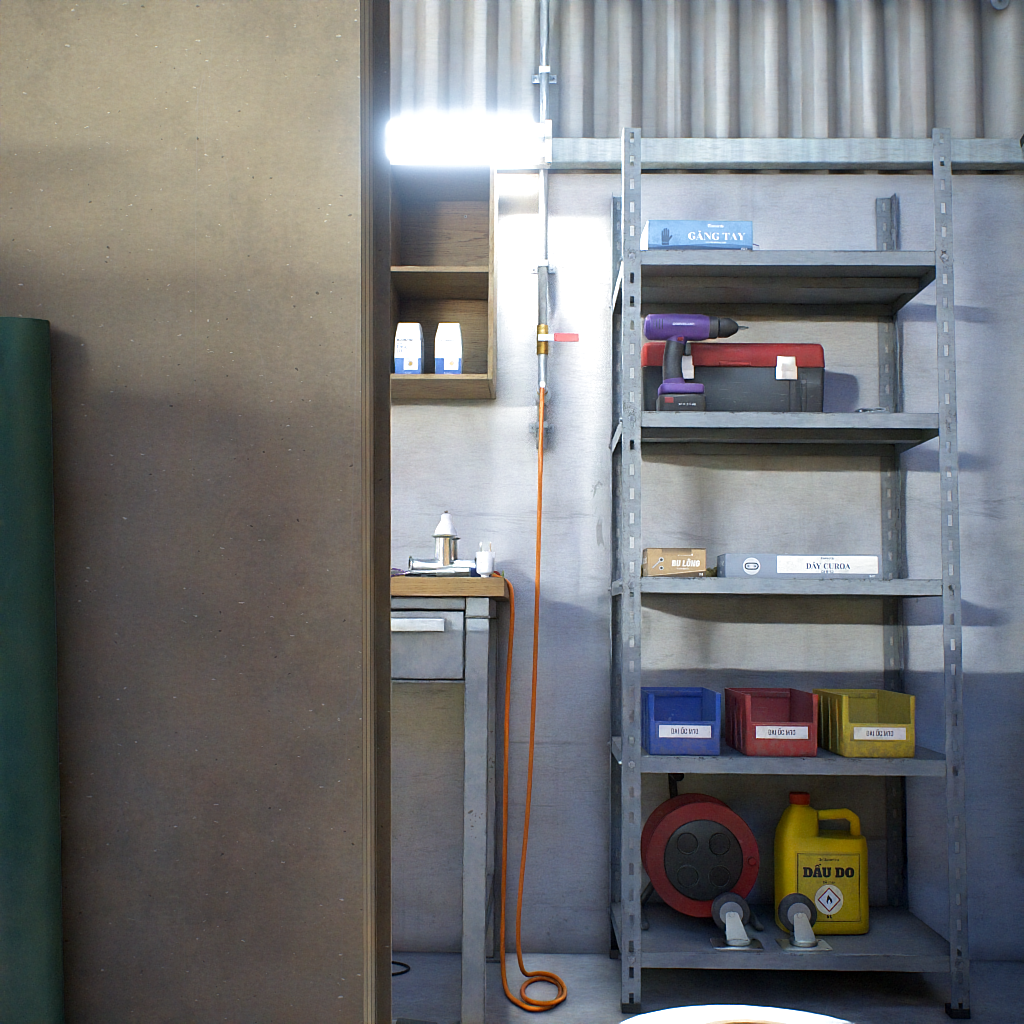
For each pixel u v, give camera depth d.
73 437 0.471
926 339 2.906
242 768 0.480
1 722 0.452
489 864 2.754
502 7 3.025
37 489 0.452
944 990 2.546
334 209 0.463
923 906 2.792
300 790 0.480
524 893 2.813
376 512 0.514
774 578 2.446
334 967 0.485
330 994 0.485
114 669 0.478
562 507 2.888
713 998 2.478
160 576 0.475
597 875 2.813
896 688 2.832
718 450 2.886
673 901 2.542
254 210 0.464
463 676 2.444
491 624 2.801
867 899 2.535
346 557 0.473
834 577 2.461
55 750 0.465
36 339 0.449
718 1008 0.820
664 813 2.686
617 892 2.805
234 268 0.465
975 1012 2.404
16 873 0.456
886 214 2.930
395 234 2.826
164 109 0.462
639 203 2.516
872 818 2.812
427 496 2.897
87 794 0.482
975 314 2.909
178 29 0.459
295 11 0.458
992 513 2.867
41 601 0.455
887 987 2.564
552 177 2.958
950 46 2.987
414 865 2.823
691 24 3.011
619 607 2.861
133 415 0.470
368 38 0.480
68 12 0.460
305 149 0.462
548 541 2.882
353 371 0.467
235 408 0.469
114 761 0.480
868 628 2.850
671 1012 0.810
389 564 0.515
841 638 2.849
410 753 2.845
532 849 2.821
